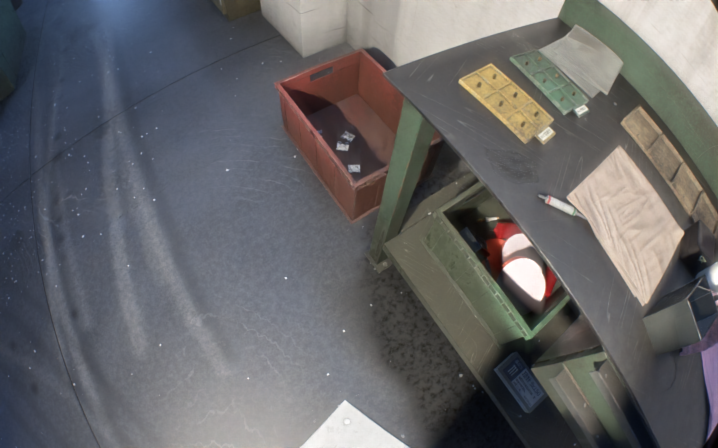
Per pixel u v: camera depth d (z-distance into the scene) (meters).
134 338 1.117
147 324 1.144
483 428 1.043
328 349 1.153
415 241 1.110
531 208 0.485
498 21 0.940
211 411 1.037
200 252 1.273
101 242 1.263
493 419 1.056
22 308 1.100
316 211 1.362
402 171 0.773
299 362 1.130
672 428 0.331
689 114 0.527
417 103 0.556
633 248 0.459
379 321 1.200
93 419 0.959
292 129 1.429
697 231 0.425
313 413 1.059
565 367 0.558
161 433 0.980
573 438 0.840
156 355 1.100
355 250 1.304
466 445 1.018
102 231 1.284
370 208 1.352
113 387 1.028
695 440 0.310
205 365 1.103
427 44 1.286
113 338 1.107
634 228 0.475
